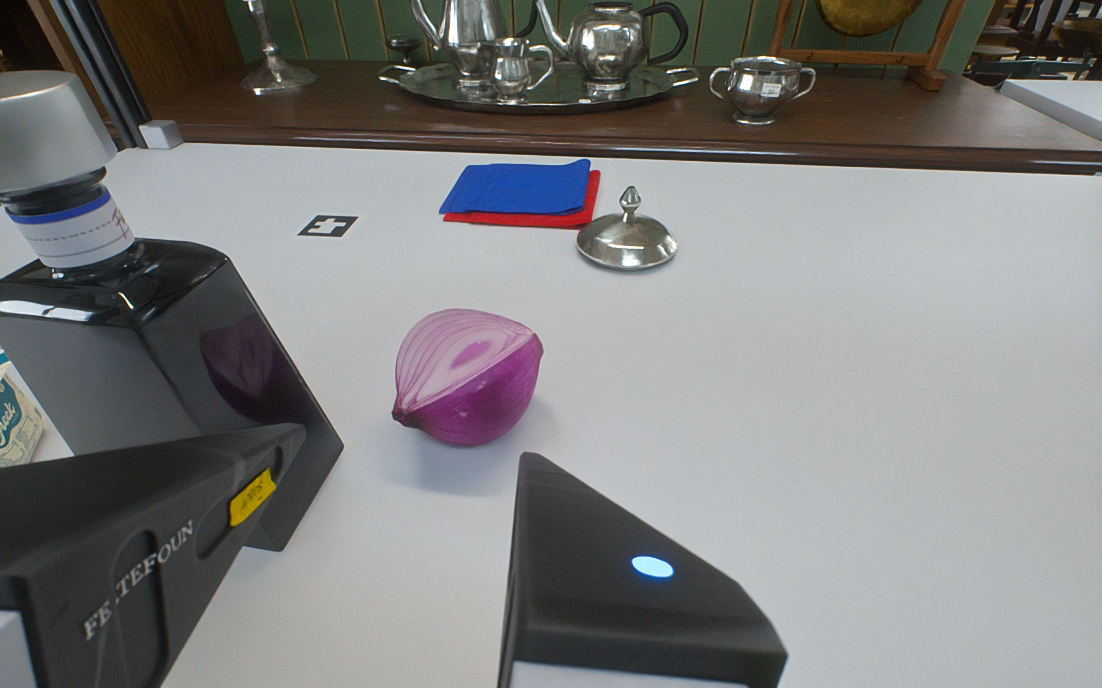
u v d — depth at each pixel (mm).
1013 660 190
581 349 330
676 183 534
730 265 408
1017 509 238
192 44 973
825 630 199
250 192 529
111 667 58
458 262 416
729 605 55
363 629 201
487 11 820
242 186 541
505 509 241
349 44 1066
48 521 53
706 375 310
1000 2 2347
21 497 58
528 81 781
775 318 353
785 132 690
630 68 838
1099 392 296
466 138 704
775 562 220
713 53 994
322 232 458
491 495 247
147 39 880
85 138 143
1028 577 214
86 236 155
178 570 69
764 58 718
